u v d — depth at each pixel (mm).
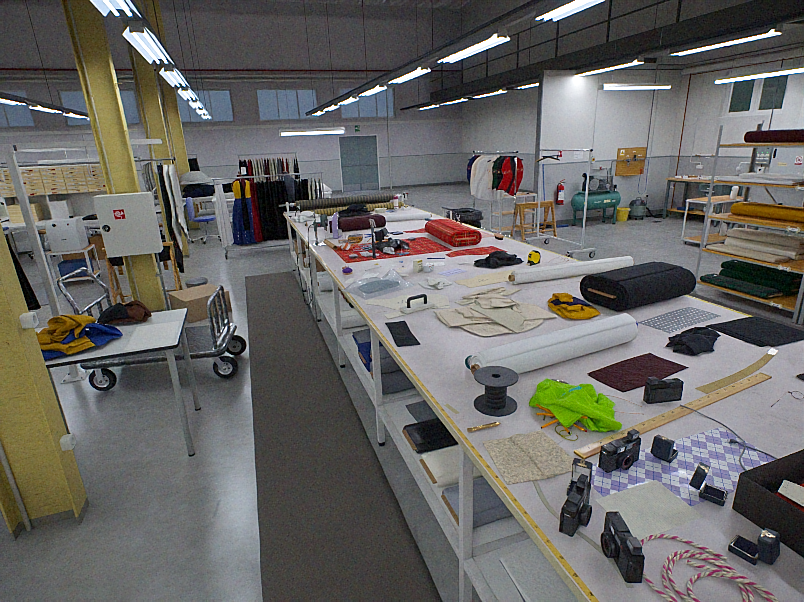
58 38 14730
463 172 20185
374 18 17450
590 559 1096
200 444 3112
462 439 1553
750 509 1177
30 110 15085
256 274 7226
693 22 8124
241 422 3340
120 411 3555
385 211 6610
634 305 2550
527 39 14754
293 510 2505
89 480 2818
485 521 1955
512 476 1368
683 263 6783
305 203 6772
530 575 1708
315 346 4531
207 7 15721
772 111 8409
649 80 9772
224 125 16890
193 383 3450
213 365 3929
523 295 2926
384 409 2864
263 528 2396
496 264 3572
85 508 2567
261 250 8897
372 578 2094
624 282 2550
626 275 2653
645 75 9663
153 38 4348
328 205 7001
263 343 4655
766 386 1788
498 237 4530
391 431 2645
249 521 2452
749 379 1826
